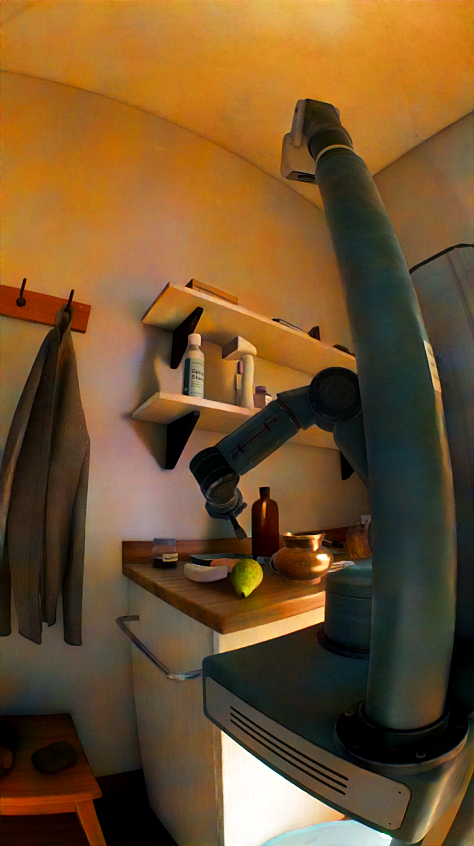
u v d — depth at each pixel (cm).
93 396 84.9
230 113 127.6
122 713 65.8
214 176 137.3
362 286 19.8
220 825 31.1
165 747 50.5
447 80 86.5
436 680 12.4
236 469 51.0
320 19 71.5
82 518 63.9
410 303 18.4
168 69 99.9
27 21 54.6
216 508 59.8
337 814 43.1
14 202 78.7
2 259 74.9
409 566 14.7
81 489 65.2
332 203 22.8
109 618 72.9
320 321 154.2
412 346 17.5
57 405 69.7
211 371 109.6
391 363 17.7
